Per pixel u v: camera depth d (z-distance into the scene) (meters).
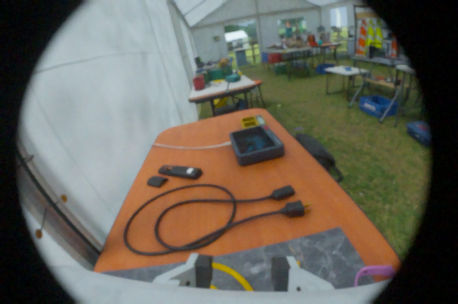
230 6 7.092
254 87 1.523
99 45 0.598
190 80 3.287
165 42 1.767
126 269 0.339
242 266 0.308
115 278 0.076
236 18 7.315
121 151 0.635
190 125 0.981
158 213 0.464
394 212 1.035
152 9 1.460
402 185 1.186
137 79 0.907
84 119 0.472
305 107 2.816
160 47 1.519
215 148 0.701
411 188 1.136
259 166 0.547
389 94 2.634
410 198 1.073
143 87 0.969
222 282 0.290
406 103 2.282
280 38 7.668
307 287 0.080
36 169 0.272
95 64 0.559
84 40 0.508
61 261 0.302
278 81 4.645
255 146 0.584
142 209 0.489
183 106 2.041
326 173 0.462
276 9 7.262
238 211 0.419
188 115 2.238
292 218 0.373
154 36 1.380
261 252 0.323
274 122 0.794
